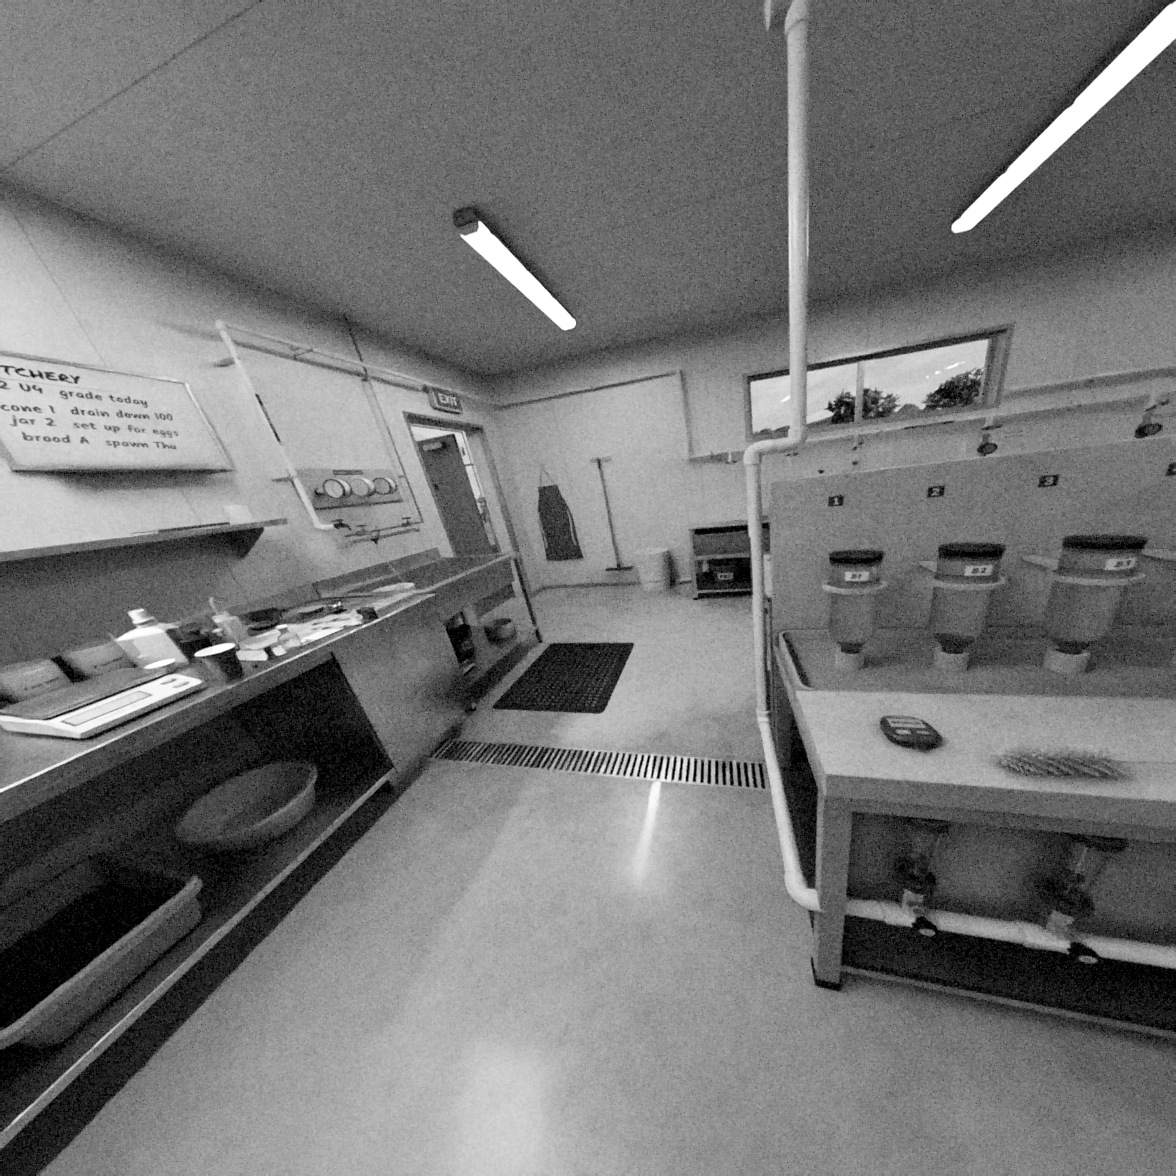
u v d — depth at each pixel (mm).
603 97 1176
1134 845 595
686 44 1059
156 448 1478
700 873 1136
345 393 2282
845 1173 636
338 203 1450
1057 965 761
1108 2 1088
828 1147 661
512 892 1150
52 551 1079
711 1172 652
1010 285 2667
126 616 1381
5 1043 730
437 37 971
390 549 2506
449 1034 861
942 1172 626
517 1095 762
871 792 605
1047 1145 638
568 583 4498
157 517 1477
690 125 1309
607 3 946
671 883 1119
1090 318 2644
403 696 1607
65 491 1273
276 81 1023
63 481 1270
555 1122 724
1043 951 784
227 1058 868
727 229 1911
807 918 993
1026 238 2384
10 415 1175
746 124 1333
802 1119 693
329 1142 733
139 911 1026
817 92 1248
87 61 931
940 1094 701
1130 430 2832
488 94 1125
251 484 1784
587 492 3988
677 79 1150
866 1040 776
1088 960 598
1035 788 540
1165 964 622
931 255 2448
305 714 1530
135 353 1454
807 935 957
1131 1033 742
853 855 741
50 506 1242
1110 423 2841
